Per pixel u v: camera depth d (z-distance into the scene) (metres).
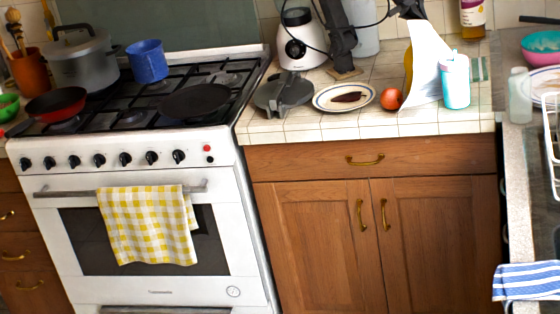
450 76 1.996
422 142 2.116
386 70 2.362
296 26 2.431
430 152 2.127
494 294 1.387
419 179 2.182
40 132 2.467
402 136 2.093
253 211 2.404
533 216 1.564
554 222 1.536
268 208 2.364
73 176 2.405
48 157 2.380
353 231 2.335
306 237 2.391
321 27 2.628
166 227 2.336
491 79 2.164
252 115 2.261
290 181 2.296
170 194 2.262
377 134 2.108
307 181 2.278
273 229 2.403
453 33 2.523
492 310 2.368
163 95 2.491
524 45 2.198
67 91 2.551
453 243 2.272
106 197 2.325
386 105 2.091
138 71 2.540
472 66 2.242
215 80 2.562
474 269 2.312
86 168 2.375
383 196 2.241
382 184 2.220
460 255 2.289
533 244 1.490
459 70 1.982
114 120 2.339
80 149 2.341
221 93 2.354
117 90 2.595
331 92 2.266
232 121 2.263
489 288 2.327
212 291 2.528
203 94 2.375
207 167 2.267
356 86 2.263
